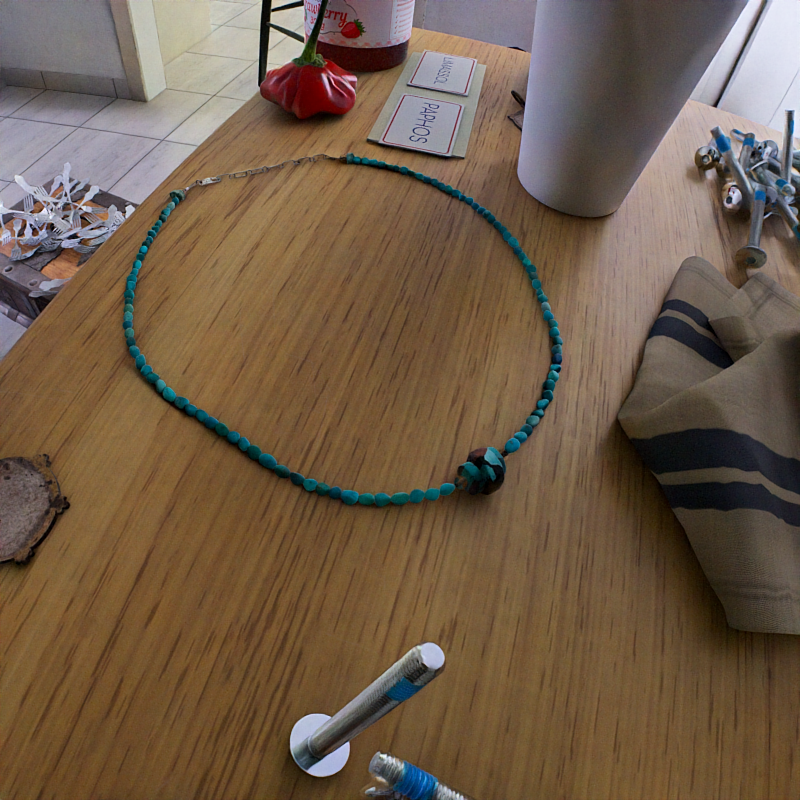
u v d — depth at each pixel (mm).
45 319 176
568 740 118
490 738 117
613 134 195
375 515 147
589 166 210
